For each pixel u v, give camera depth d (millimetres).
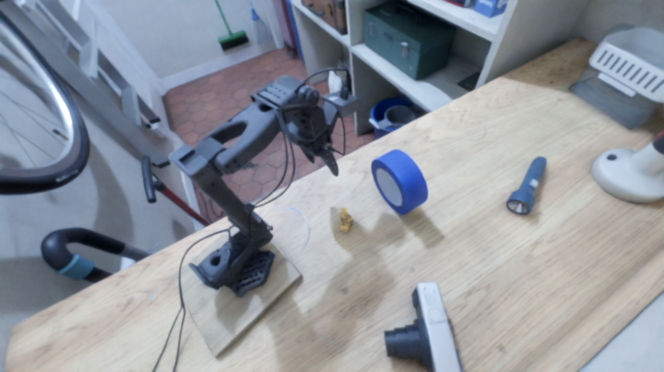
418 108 1580
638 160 459
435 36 1007
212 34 2349
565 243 446
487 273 430
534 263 432
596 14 735
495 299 408
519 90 677
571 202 487
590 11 743
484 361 365
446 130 621
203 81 2489
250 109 325
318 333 404
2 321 449
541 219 474
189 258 496
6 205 553
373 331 398
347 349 388
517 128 604
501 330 384
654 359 244
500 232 468
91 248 707
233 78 2471
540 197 499
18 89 750
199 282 453
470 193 518
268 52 2687
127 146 1195
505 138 590
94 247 653
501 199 505
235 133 324
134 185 1080
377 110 1681
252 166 1811
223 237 498
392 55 1171
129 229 902
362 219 508
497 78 714
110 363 407
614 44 586
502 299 407
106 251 681
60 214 669
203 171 273
